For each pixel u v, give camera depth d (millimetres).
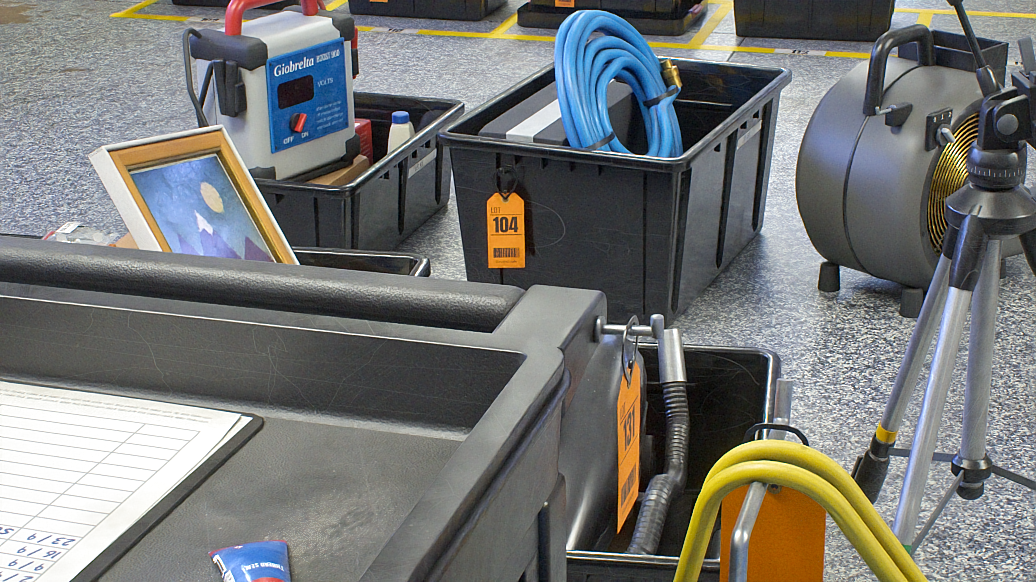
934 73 3034
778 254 3370
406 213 3441
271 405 1143
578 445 2101
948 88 2982
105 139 4114
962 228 1977
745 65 3415
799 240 3437
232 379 1147
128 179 2185
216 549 987
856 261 3097
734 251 3326
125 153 2207
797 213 3579
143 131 4169
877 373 2872
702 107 3463
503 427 986
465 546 925
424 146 3465
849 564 2329
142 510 1020
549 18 5011
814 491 1044
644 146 3536
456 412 1107
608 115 3182
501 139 2999
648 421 2461
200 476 1059
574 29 3051
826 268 3182
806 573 1140
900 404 2236
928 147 2933
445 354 1097
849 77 3084
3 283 1198
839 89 3073
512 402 1016
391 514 1020
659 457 2473
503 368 1088
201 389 1156
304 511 1025
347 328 1118
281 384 1137
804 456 1070
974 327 2050
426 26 5075
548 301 1159
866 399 2784
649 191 2933
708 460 2463
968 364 2072
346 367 1120
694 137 3489
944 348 1981
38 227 3571
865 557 1054
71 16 5248
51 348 1180
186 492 1042
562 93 3012
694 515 1076
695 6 5067
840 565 2327
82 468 1069
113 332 1162
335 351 1119
